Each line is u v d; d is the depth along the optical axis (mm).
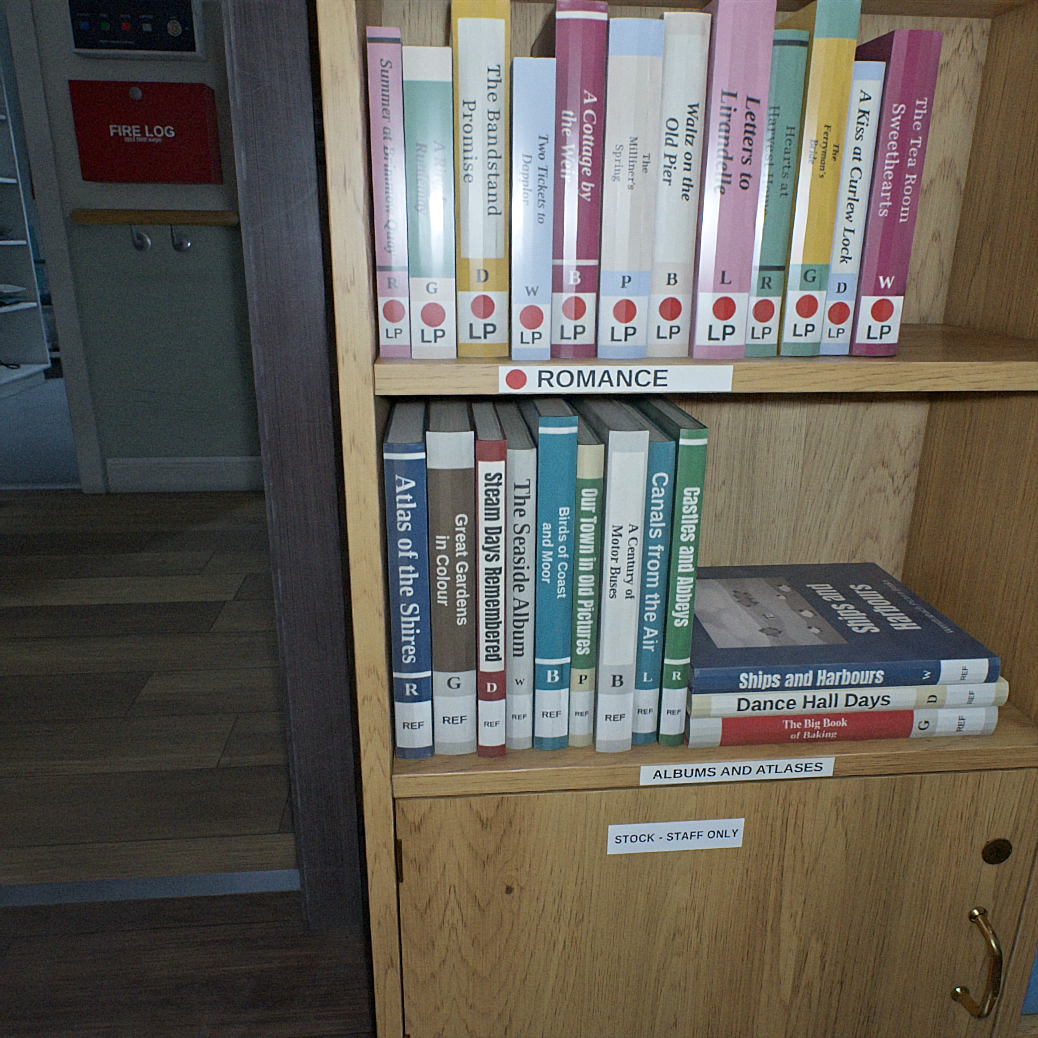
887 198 619
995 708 761
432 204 592
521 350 621
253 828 1307
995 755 753
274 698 1672
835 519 985
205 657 1830
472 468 657
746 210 607
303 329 879
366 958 1075
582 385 615
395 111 578
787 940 798
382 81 572
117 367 2853
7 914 1139
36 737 1536
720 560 988
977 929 815
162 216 2634
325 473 928
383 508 672
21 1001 1011
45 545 2469
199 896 1173
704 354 638
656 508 681
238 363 2885
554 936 771
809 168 609
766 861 766
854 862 776
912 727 756
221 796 1380
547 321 617
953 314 903
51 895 1169
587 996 797
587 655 719
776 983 813
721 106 585
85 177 2552
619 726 730
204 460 2968
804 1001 824
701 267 619
